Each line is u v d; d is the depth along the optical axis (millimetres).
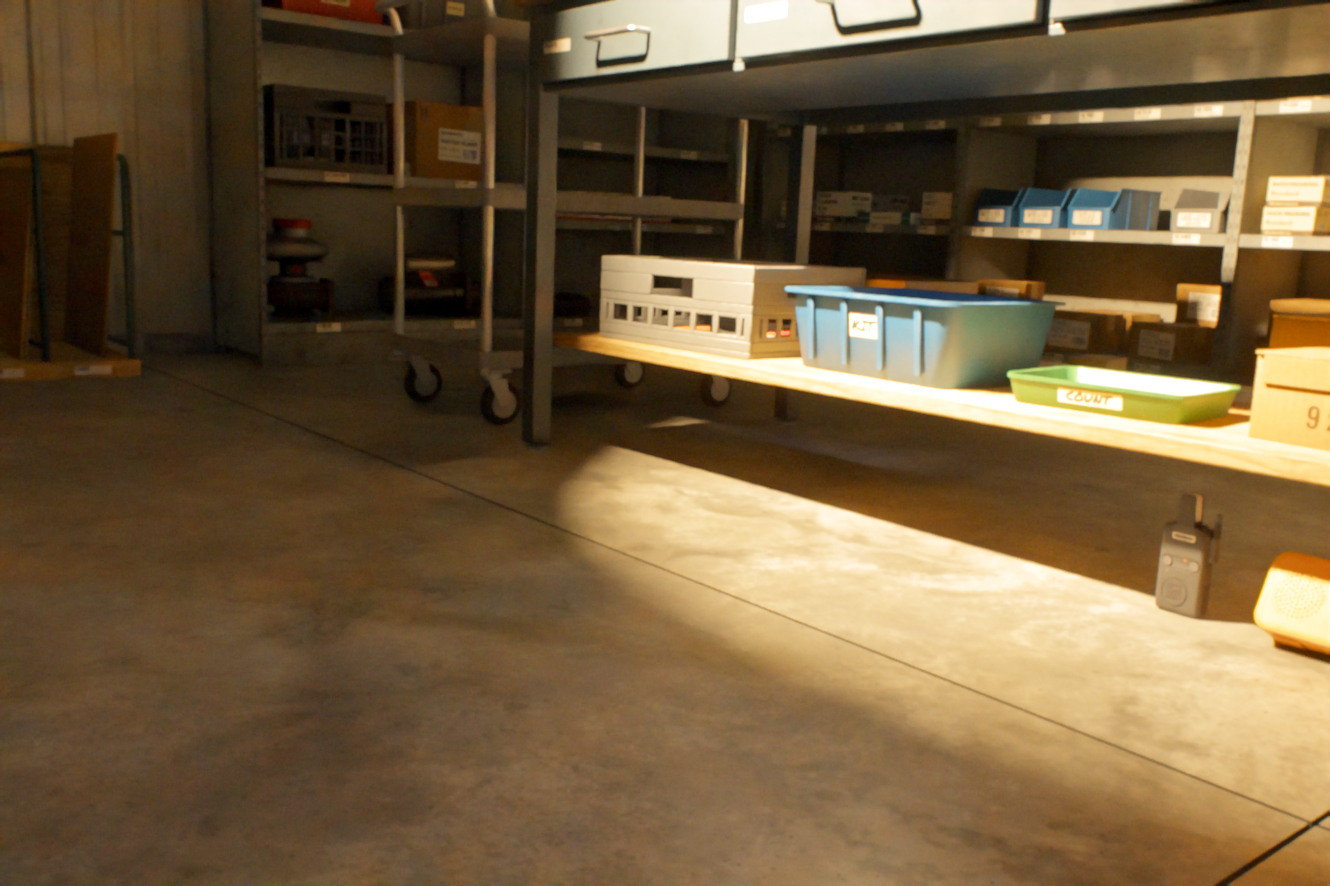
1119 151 3839
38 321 3469
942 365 1728
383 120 3636
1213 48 1456
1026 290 3733
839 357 1895
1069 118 3487
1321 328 1598
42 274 3020
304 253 3611
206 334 3815
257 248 3428
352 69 3948
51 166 3424
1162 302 3768
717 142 4534
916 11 1544
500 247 4097
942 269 4424
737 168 2946
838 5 1646
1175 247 3720
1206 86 1992
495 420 2635
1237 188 3121
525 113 3895
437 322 3815
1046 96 2227
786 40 1729
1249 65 1576
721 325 2494
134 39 3554
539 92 2252
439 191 2648
